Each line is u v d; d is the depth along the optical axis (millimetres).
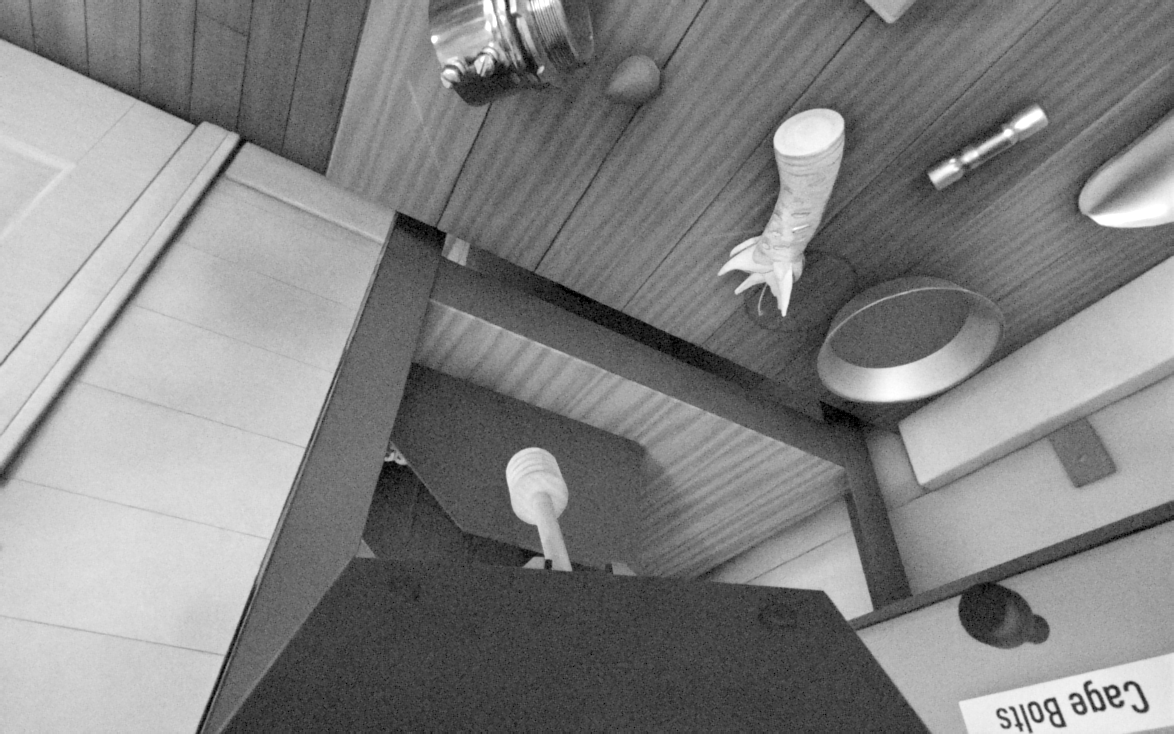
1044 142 342
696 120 342
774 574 621
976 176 359
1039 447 441
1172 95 321
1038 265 403
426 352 435
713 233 396
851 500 539
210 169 1260
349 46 1200
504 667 92
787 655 100
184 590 873
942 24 301
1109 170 349
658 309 447
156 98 1300
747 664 97
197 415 1007
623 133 350
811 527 599
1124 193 358
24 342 937
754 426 488
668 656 97
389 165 372
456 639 97
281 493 1003
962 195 368
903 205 375
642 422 483
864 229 389
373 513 499
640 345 474
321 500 293
